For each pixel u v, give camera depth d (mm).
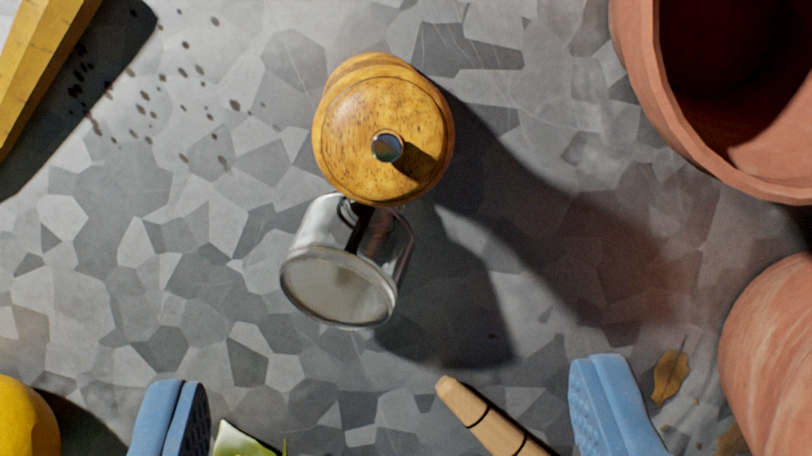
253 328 429
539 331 435
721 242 428
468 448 449
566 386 443
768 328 380
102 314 424
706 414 450
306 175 412
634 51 297
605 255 427
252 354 432
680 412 449
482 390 441
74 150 405
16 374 430
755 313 403
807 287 377
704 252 429
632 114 411
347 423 443
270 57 399
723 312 437
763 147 335
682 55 397
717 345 441
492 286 428
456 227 421
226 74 400
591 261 427
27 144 403
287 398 438
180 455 160
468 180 416
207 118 404
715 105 387
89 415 437
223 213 415
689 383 445
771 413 347
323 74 401
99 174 408
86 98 400
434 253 423
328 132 292
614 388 168
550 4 398
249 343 431
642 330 437
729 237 427
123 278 420
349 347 433
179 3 391
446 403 427
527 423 447
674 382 444
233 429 436
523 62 403
